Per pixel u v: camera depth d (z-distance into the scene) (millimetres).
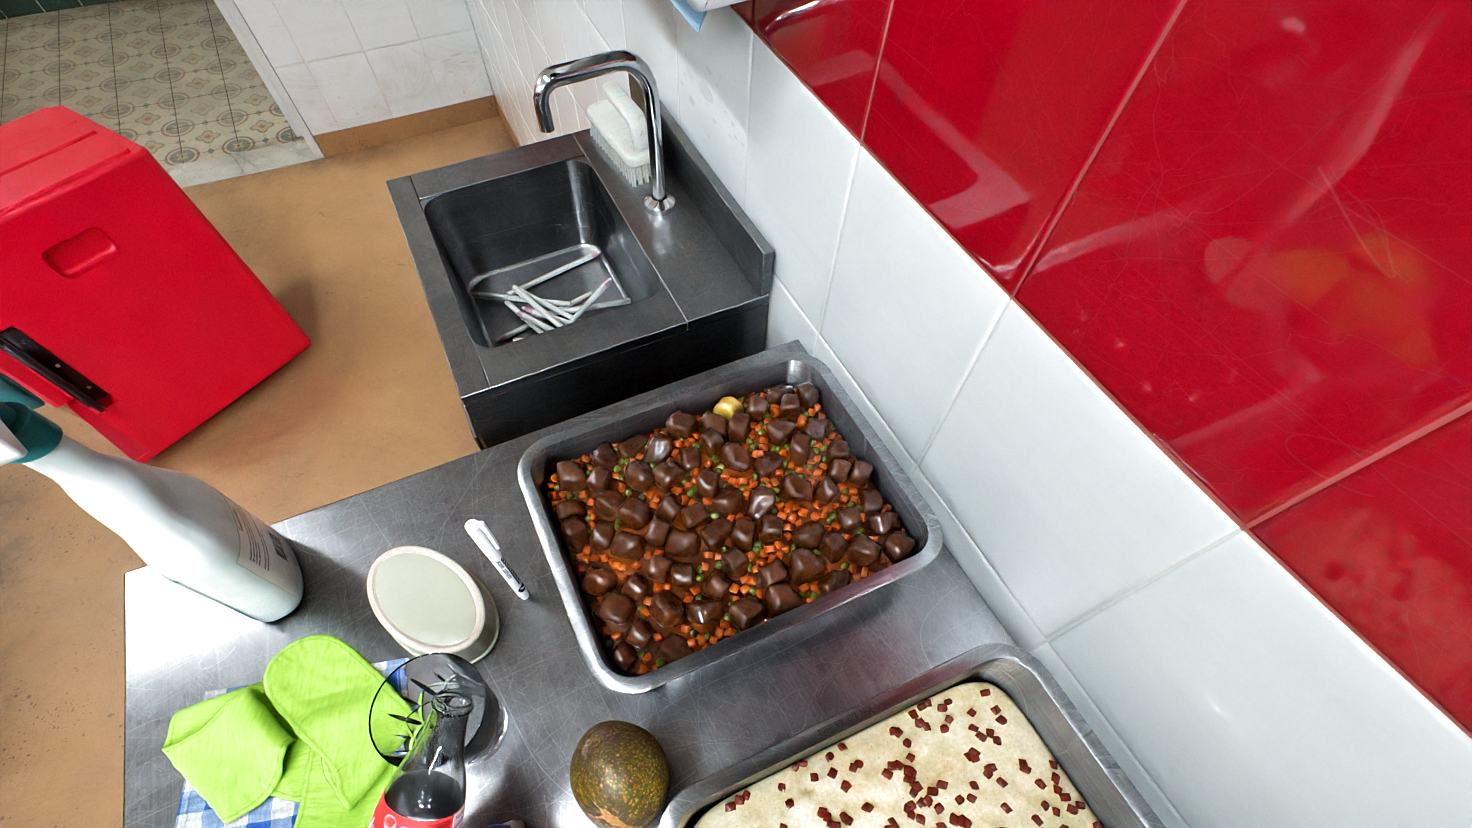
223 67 2565
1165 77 277
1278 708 337
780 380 605
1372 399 253
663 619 473
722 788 409
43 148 1348
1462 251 218
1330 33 228
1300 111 242
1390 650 281
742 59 592
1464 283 221
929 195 430
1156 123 286
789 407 567
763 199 658
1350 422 262
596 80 1055
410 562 530
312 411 1738
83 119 1428
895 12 401
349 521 585
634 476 530
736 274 737
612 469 558
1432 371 235
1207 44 260
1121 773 410
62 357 1381
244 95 2476
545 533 502
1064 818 425
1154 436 342
